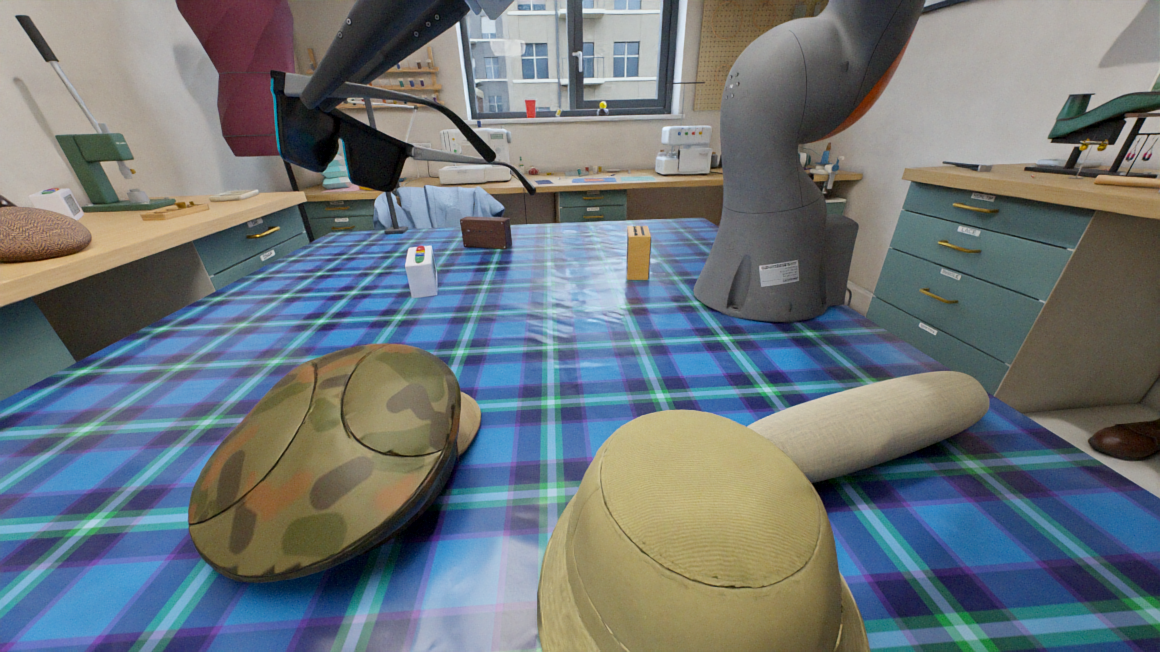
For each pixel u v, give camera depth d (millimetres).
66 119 1206
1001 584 305
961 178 1255
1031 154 1566
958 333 1332
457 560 333
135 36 1433
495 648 276
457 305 800
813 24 562
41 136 1142
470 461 430
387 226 1639
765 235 671
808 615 204
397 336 689
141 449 458
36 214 734
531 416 493
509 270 981
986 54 1699
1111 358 1209
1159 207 858
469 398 515
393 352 421
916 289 1473
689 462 256
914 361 580
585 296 825
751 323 699
